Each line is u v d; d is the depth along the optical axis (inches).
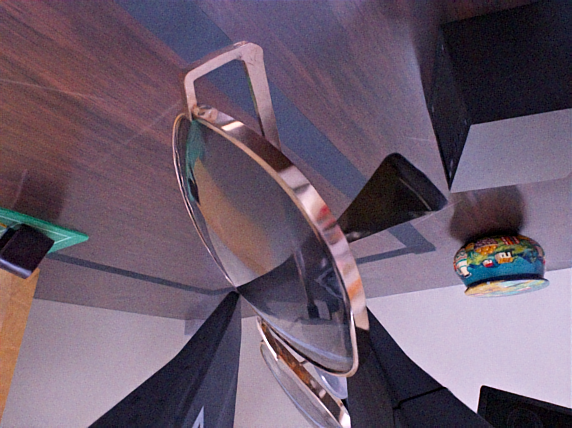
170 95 8.47
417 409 1.98
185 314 33.99
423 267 22.06
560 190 13.40
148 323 33.51
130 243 17.01
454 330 25.63
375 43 7.33
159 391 2.13
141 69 7.76
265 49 7.39
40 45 7.15
